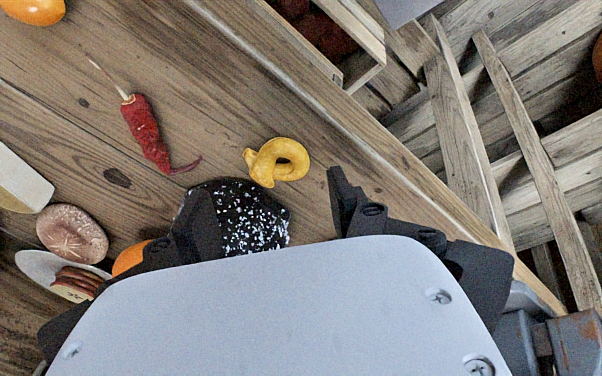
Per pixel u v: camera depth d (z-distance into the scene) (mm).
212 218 165
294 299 75
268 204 258
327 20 722
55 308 496
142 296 87
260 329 68
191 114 214
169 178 267
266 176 226
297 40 309
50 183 294
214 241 162
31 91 213
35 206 276
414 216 265
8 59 194
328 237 304
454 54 1042
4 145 258
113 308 84
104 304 87
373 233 111
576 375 268
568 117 961
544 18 909
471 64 1058
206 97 202
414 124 1066
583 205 757
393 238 95
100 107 218
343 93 226
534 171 630
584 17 739
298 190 258
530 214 806
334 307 71
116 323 78
